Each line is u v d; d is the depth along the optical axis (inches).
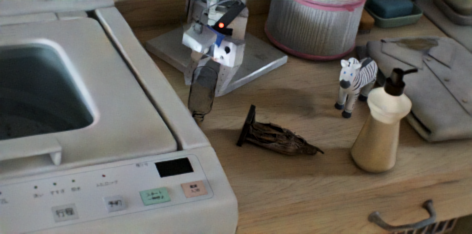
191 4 69.51
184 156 51.60
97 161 50.03
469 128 66.36
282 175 60.77
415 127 66.73
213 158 52.07
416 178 62.84
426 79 70.25
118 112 53.61
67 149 50.29
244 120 64.90
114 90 55.25
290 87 69.04
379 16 78.53
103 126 52.37
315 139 64.43
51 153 49.27
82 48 58.23
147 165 50.57
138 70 57.33
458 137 66.34
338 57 72.78
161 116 54.38
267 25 74.10
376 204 63.29
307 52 72.06
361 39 76.21
